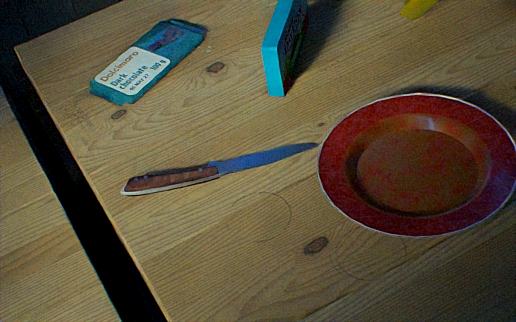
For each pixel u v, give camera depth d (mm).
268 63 963
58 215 919
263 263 833
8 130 1032
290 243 846
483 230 824
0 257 887
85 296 835
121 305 1744
